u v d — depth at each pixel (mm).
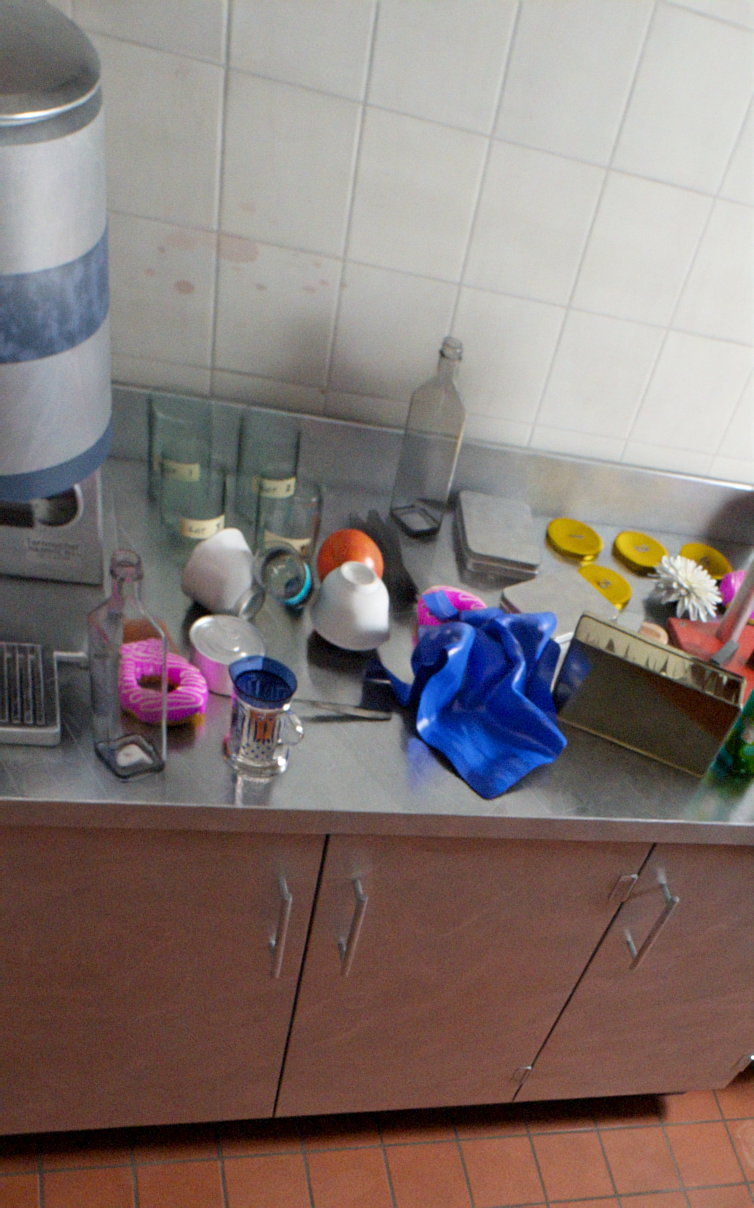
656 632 1545
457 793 1290
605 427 1564
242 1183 1919
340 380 1429
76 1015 1469
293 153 1210
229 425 1432
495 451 1543
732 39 1209
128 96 1138
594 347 1464
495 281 1367
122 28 1092
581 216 1326
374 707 1326
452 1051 1780
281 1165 1957
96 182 941
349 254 1307
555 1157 2128
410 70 1170
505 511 1571
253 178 1222
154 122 1160
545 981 1658
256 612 1324
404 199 1271
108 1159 1873
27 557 1240
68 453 1073
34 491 1072
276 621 1356
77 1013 1466
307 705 1295
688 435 1603
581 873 1445
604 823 1346
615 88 1224
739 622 1552
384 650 1385
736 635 1571
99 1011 1473
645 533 1702
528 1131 2141
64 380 1017
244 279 1305
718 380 1541
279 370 1402
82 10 1074
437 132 1222
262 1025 1590
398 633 1410
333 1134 2018
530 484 1598
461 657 1272
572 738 1400
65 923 1306
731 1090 2339
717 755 1466
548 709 1395
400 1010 1638
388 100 1188
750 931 1664
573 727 1412
